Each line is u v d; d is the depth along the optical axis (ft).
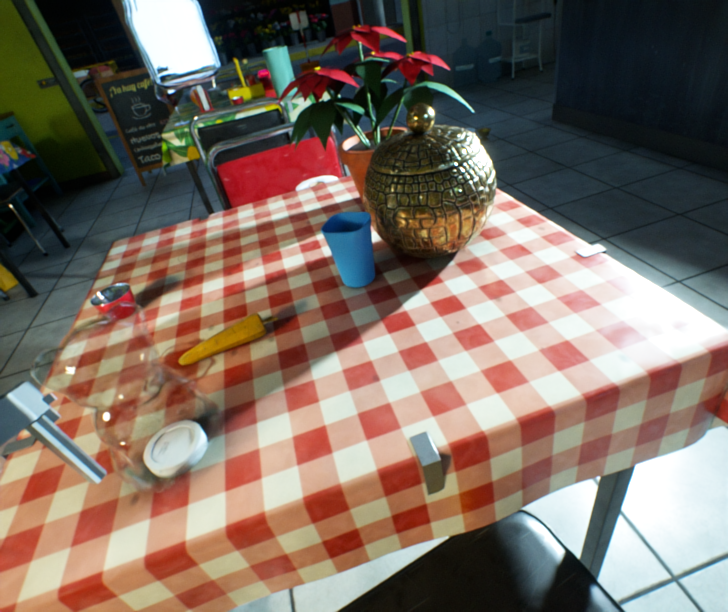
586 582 1.795
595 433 1.473
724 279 5.240
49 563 1.256
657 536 3.185
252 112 6.533
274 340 1.903
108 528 1.312
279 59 6.560
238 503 1.298
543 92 13.453
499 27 15.416
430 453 1.308
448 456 1.315
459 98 2.531
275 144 5.894
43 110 13.306
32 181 12.938
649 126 8.472
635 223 6.586
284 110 5.588
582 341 1.564
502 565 1.891
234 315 2.121
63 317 7.531
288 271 2.373
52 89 13.089
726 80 6.863
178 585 1.288
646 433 1.559
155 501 1.357
